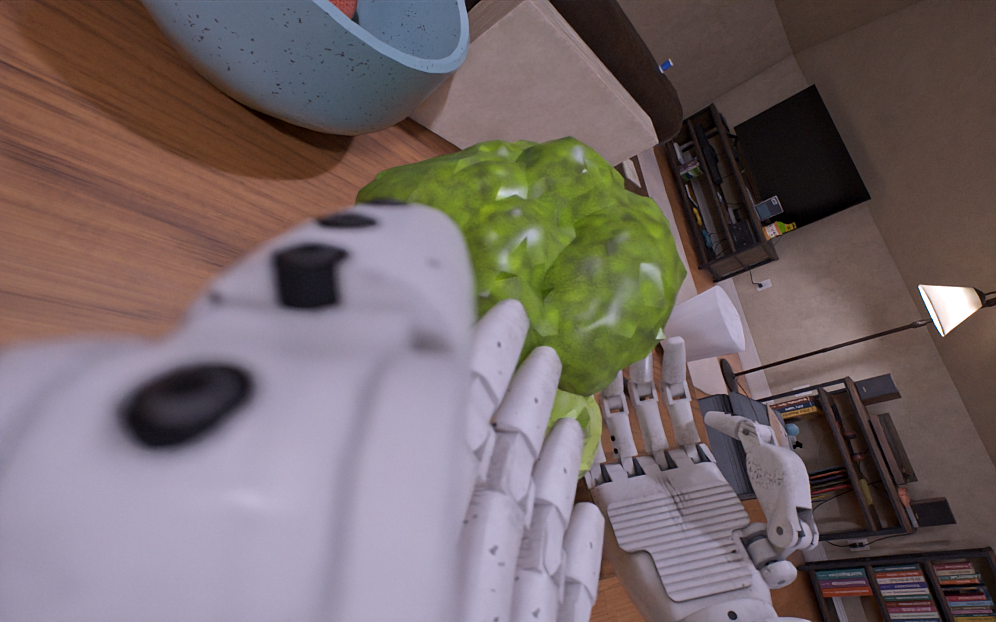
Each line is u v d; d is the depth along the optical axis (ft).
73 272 0.536
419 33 0.911
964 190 10.524
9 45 0.563
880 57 12.193
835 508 12.020
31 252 0.514
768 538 0.867
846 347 12.638
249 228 0.716
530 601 0.337
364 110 0.710
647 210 0.587
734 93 16.101
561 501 0.406
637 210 0.572
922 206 11.517
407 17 0.926
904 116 11.723
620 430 1.057
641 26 13.783
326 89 0.654
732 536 0.879
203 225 0.665
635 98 5.816
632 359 0.534
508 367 0.372
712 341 1.721
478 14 0.956
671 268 0.527
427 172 0.551
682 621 0.778
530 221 0.513
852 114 13.227
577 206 0.550
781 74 15.296
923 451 11.281
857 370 12.386
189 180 0.672
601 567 1.092
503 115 1.151
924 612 9.947
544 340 0.501
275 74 0.624
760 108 15.455
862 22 12.518
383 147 1.012
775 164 13.949
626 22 5.411
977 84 10.038
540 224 0.519
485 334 0.372
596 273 0.502
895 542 11.216
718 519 0.897
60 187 0.554
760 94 15.559
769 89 15.419
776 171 13.888
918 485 11.200
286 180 0.796
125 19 0.680
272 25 0.577
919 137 11.405
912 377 11.701
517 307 0.409
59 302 0.518
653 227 0.542
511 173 0.549
